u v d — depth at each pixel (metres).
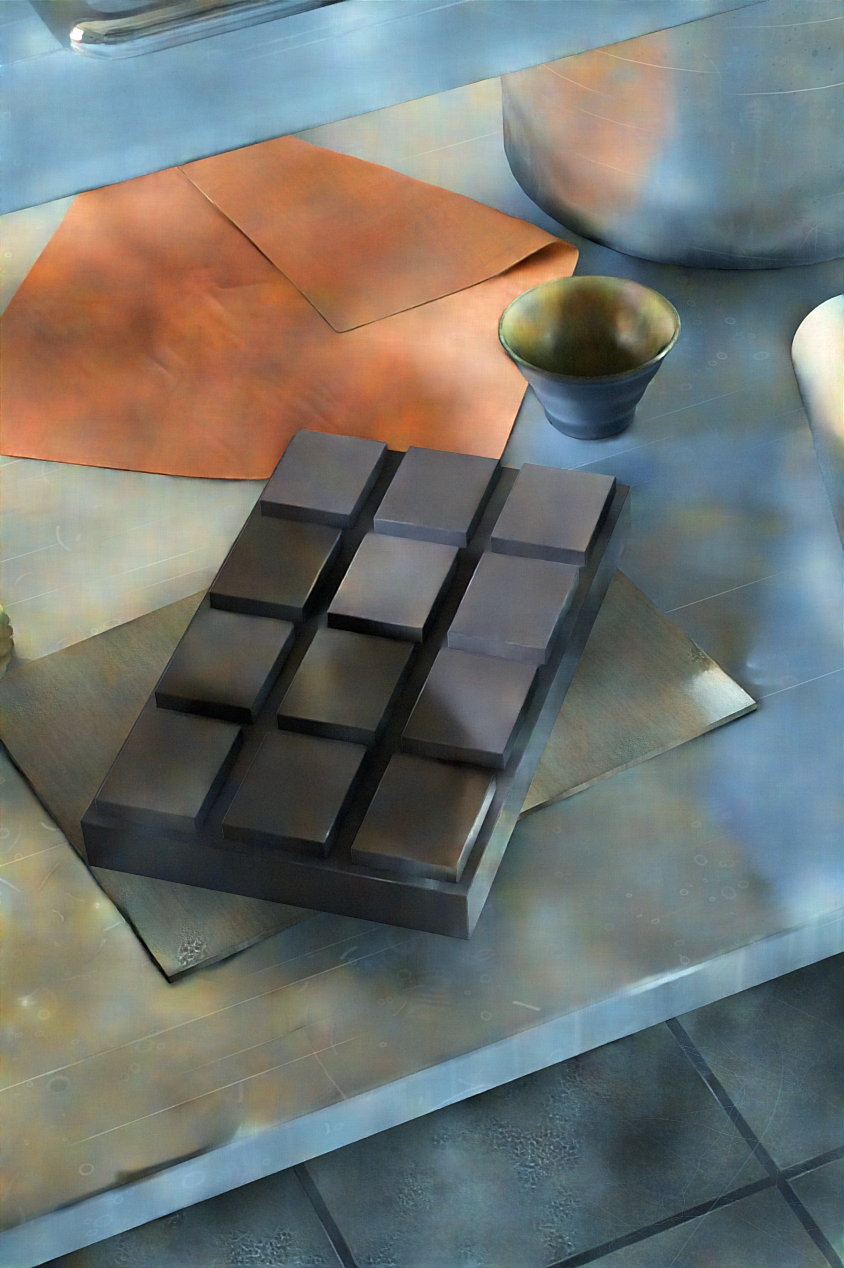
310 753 1.185
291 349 1.473
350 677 1.219
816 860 1.179
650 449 1.395
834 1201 1.289
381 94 0.779
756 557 1.328
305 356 1.467
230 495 1.385
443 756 1.190
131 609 1.324
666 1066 1.354
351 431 1.417
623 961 1.142
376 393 1.440
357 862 1.146
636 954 1.145
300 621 1.262
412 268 1.521
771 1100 1.335
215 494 1.387
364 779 1.184
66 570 1.349
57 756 1.245
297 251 1.540
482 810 1.158
